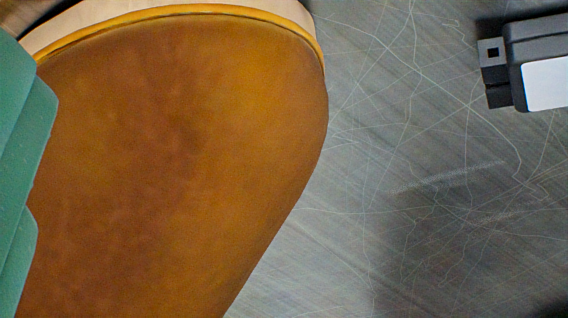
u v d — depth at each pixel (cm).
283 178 42.1
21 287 11.3
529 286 57.2
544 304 58.4
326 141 49.1
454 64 46.2
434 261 55.5
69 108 41.1
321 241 54.0
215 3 40.6
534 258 55.6
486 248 54.9
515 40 44.2
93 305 43.7
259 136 40.9
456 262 55.6
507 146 49.8
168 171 40.9
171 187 41.2
